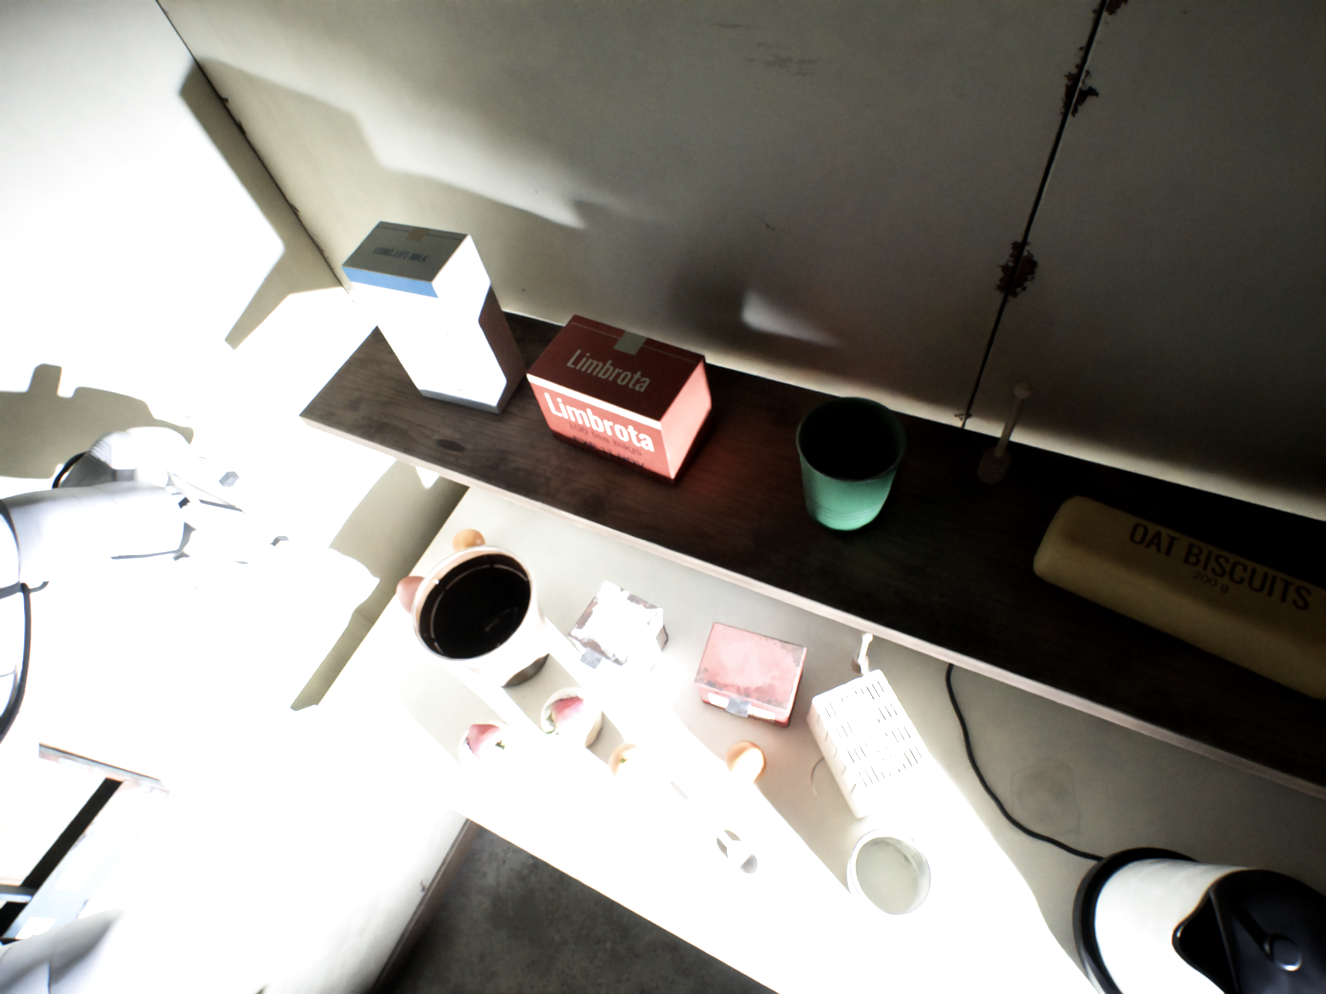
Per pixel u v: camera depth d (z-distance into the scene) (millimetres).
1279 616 448
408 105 625
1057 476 584
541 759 966
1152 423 549
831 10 417
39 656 736
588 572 1110
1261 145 377
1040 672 503
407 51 578
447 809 1606
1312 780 446
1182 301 463
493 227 707
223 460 857
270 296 848
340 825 1273
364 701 1047
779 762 921
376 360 773
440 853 1638
